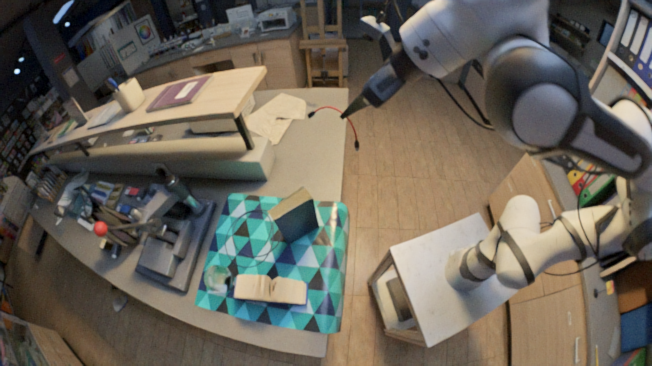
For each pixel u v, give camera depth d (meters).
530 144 0.138
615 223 0.156
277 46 1.952
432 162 1.926
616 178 0.166
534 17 0.110
